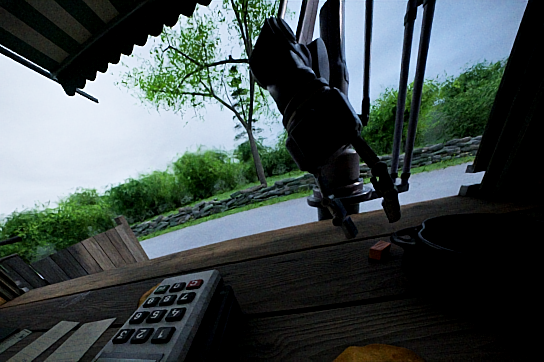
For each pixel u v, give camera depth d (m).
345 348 0.126
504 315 0.098
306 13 0.221
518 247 0.123
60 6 0.638
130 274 0.438
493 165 0.246
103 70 0.883
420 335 0.116
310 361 0.126
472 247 0.151
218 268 0.315
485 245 0.142
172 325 0.116
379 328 0.131
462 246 0.156
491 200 0.256
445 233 0.159
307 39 0.235
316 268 0.231
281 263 0.269
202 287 0.151
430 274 0.123
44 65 0.837
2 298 0.630
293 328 0.158
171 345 0.100
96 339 0.221
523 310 0.090
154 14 0.740
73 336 0.244
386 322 0.134
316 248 0.280
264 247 0.339
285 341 0.148
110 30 0.771
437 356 0.101
